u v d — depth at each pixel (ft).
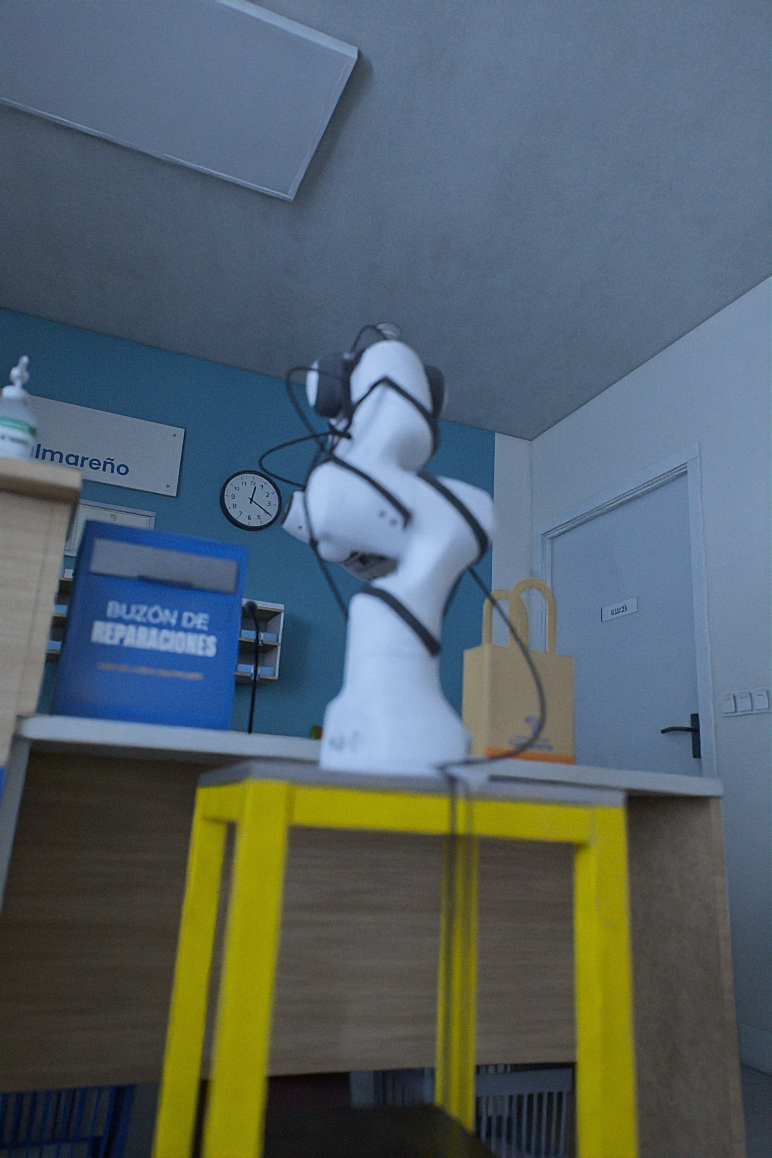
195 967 3.368
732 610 9.879
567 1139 5.620
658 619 11.223
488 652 4.903
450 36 7.385
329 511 3.341
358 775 2.595
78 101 8.161
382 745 2.890
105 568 4.152
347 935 5.144
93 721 3.827
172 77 7.822
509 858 5.672
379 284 10.762
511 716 4.857
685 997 5.030
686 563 10.903
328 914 5.131
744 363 10.358
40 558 3.869
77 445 11.697
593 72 7.649
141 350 12.463
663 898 5.308
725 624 9.944
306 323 11.706
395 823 2.600
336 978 5.061
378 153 8.682
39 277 11.093
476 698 4.931
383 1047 5.072
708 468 10.627
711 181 8.812
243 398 12.906
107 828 4.778
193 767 5.032
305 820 2.518
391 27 7.337
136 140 8.571
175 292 11.204
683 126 8.165
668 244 9.755
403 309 11.251
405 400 3.721
